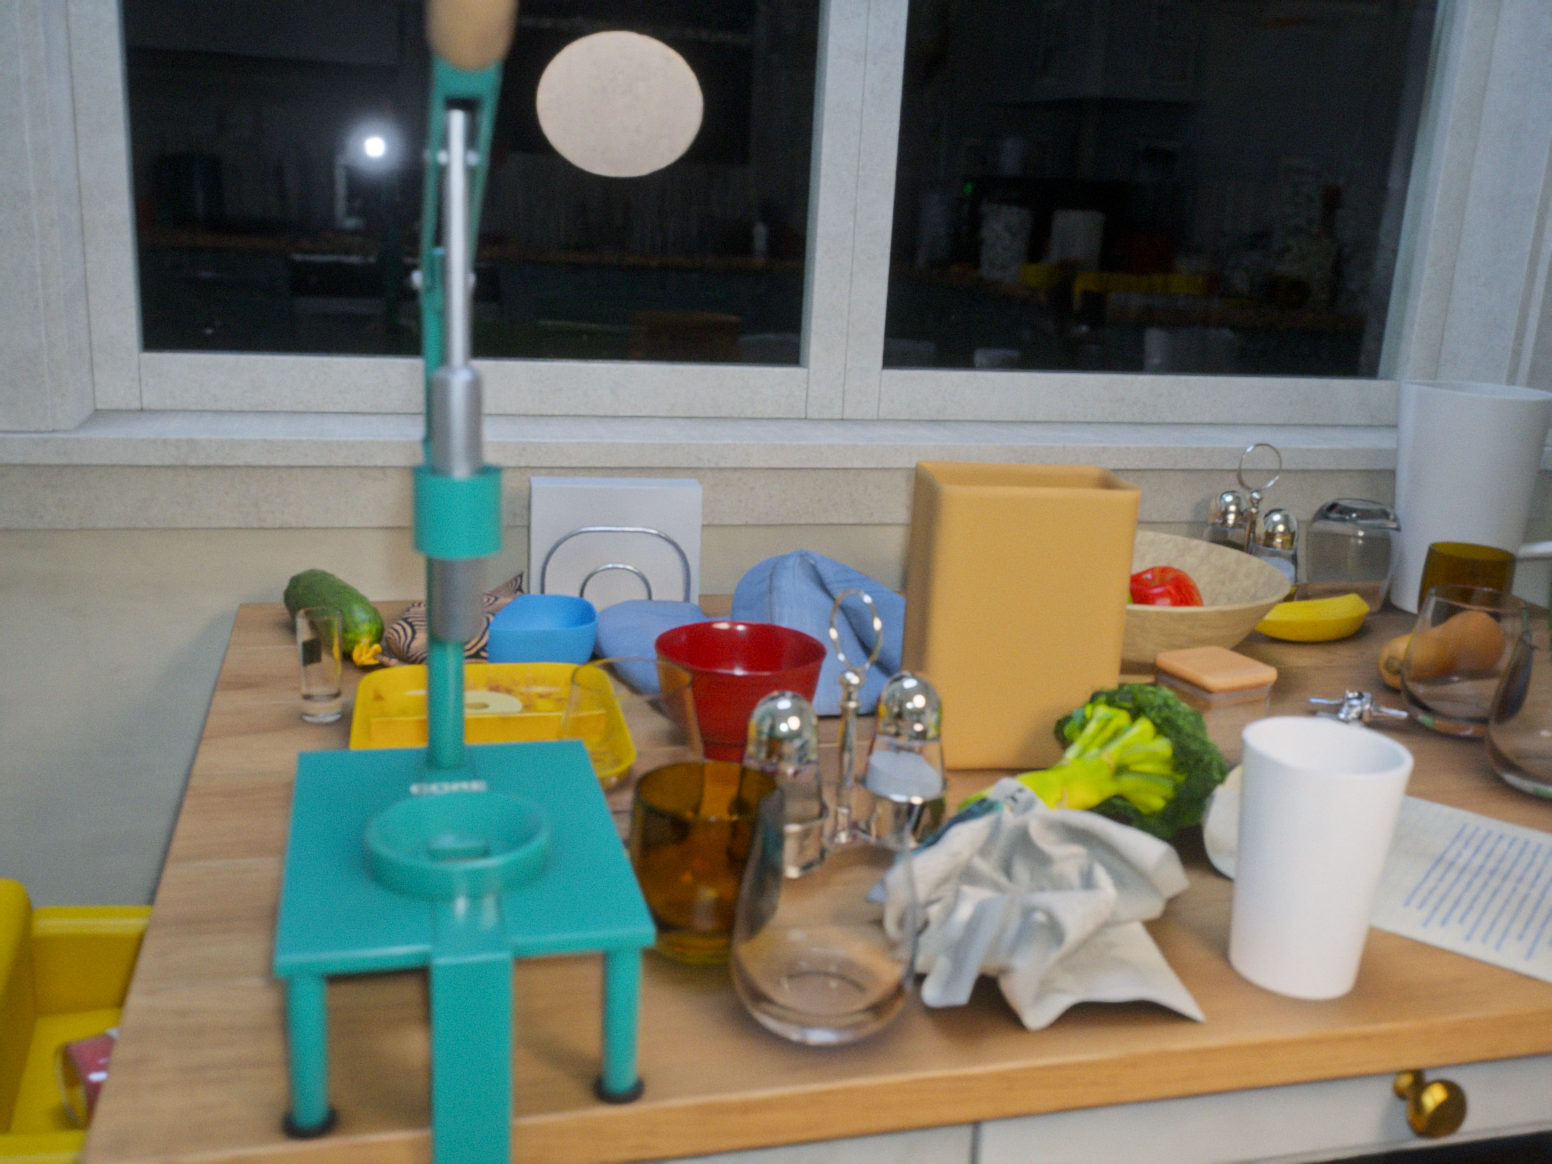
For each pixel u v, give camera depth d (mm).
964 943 720
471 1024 593
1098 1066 693
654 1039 685
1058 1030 711
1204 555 1360
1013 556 990
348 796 727
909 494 1487
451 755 766
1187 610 1139
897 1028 705
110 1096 623
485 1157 610
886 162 1515
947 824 795
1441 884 889
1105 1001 739
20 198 1212
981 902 726
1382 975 780
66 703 1343
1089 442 1517
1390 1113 806
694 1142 647
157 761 1378
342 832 688
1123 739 912
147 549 1325
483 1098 603
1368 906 745
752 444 1413
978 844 788
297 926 602
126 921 1056
